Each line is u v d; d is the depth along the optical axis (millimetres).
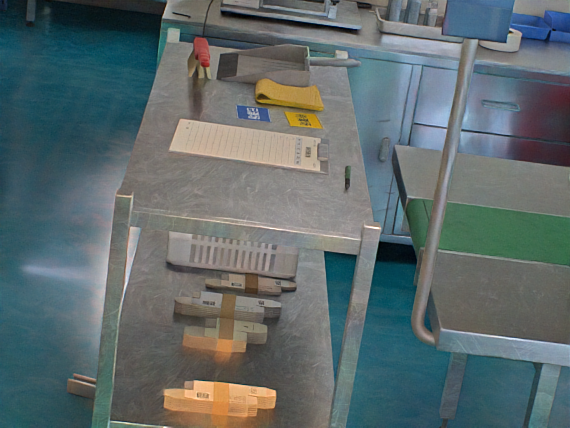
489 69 4526
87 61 6725
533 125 4597
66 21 7403
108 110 6037
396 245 5008
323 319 3094
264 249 3240
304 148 2821
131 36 7297
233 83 3219
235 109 3026
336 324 4307
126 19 7631
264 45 4492
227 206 2462
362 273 2414
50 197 4977
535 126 4599
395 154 3498
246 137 2836
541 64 4581
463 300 2671
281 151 2782
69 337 3975
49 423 3516
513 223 3114
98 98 6182
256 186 2581
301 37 4483
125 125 5874
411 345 4241
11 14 7380
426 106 4571
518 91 4554
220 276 3238
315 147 2838
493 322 2593
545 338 2558
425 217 3071
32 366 3783
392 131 4602
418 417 3817
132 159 2626
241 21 4561
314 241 2402
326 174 2699
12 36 6965
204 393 2642
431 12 4704
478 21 2395
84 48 6942
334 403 2508
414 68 4523
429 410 3864
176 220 2386
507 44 4672
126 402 2624
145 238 3390
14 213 4789
